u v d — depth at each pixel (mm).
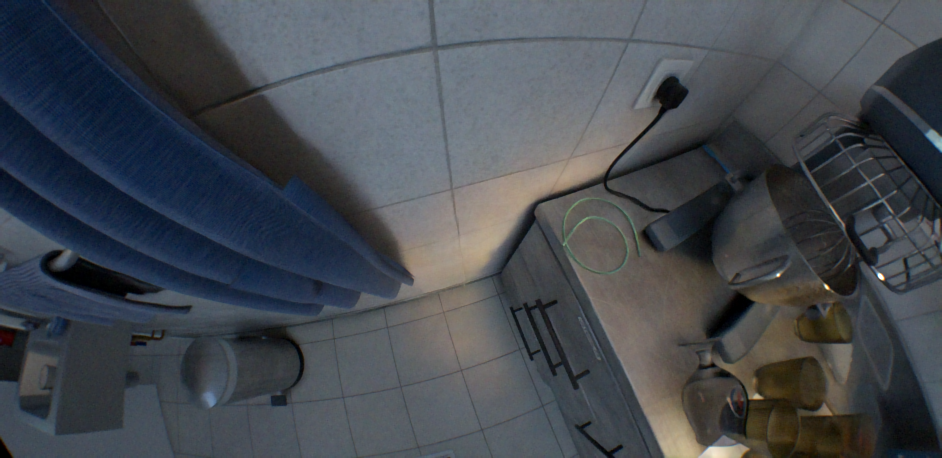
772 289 172
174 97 94
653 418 194
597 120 289
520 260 609
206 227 100
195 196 92
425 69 160
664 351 251
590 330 319
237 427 542
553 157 332
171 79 85
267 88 124
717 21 190
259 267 193
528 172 344
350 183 234
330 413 692
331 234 221
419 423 713
